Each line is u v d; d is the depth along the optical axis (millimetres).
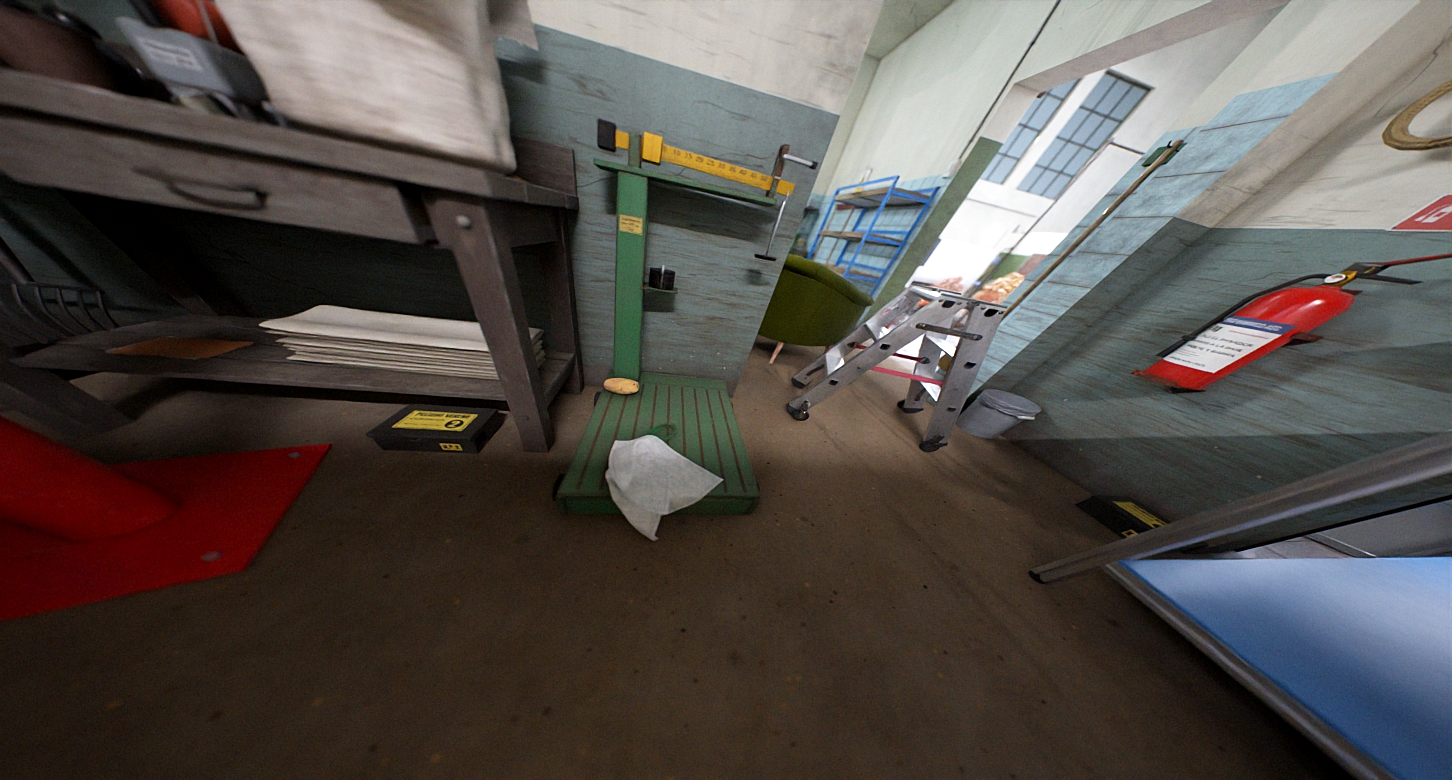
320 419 942
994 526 1043
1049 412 1502
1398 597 776
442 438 860
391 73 451
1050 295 1389
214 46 524
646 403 1080
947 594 789
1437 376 765
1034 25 1783
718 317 1203
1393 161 841
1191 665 735
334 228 499
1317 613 682
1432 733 498
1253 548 1187
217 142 405
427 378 855
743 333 1267
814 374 1705
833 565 805
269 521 652
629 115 768
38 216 809
